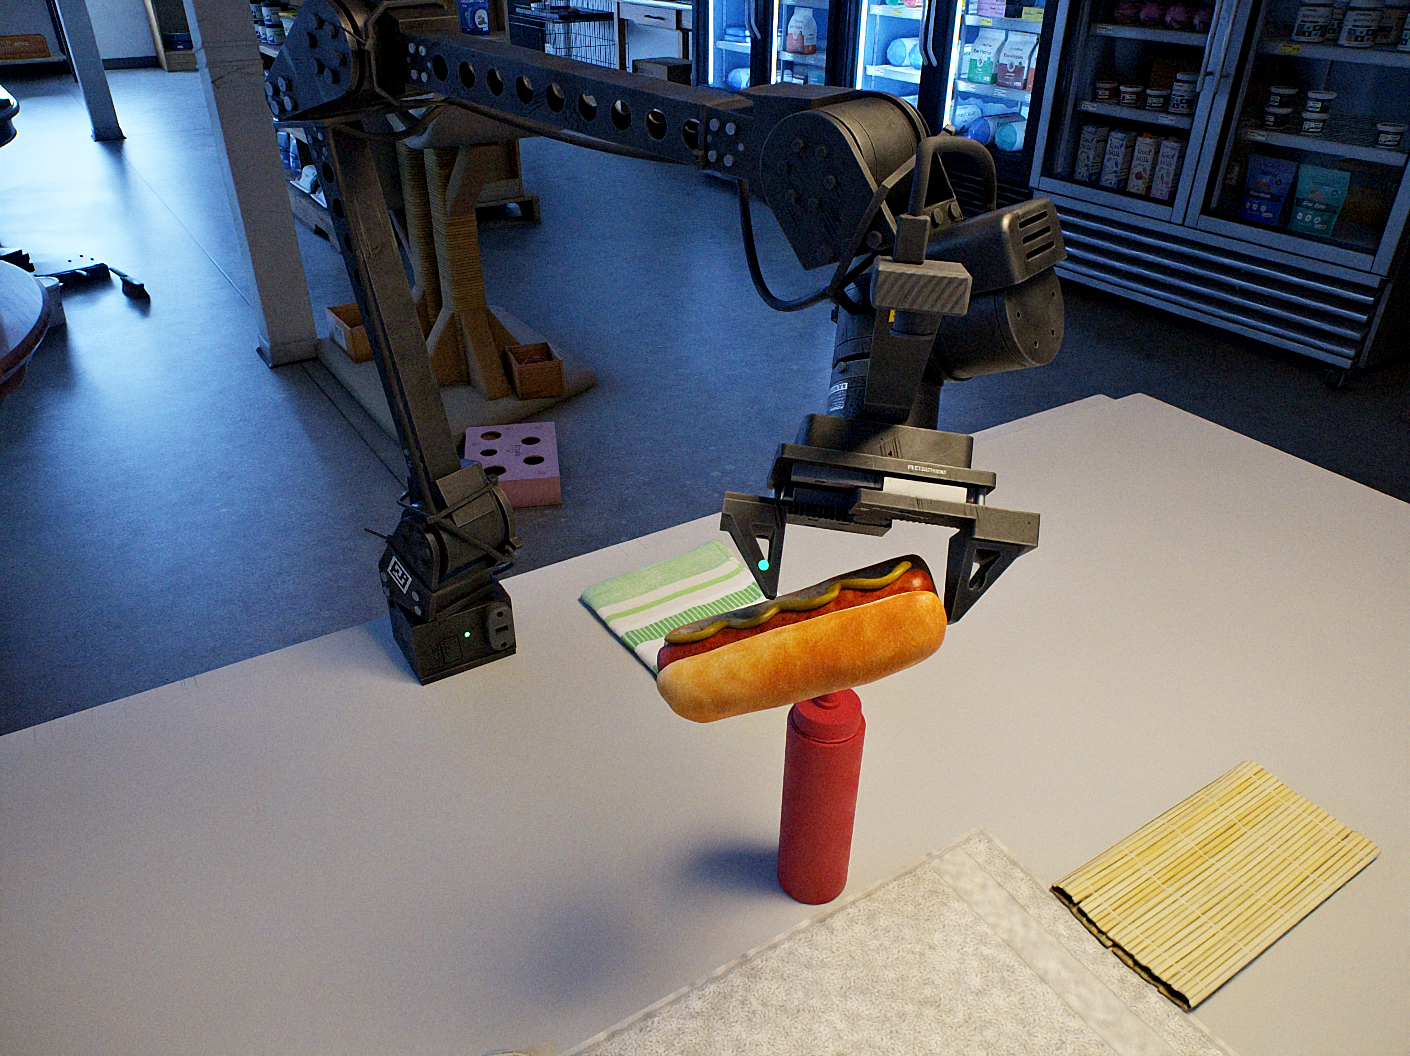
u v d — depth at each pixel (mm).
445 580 932
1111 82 3844
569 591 1096
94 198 5579
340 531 2610
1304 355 3656
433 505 855
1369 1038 664
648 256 4675
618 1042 656
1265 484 1304
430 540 873
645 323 3921
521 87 663
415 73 677
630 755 884
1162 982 690
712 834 809
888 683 967
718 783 856
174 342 3739
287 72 733
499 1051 618
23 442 3039
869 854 792
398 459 2951
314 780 858
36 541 2566
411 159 3146
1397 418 3205
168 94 8670
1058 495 1278
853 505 496
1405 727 917
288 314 3502
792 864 739
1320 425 3160
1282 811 818
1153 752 889
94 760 878
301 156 5204
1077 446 1395
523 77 659
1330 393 3369
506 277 4405
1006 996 685
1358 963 711
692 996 684
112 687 2087
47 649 2193
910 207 390
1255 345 3739
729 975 698
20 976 700
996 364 485
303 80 724
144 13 9922
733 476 2868
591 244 4839
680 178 6024
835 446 495
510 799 840
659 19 6252
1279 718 927
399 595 950
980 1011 675
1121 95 3758
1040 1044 656
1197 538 1192
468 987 694
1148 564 1144
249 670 986
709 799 841
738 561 1120
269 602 2343
